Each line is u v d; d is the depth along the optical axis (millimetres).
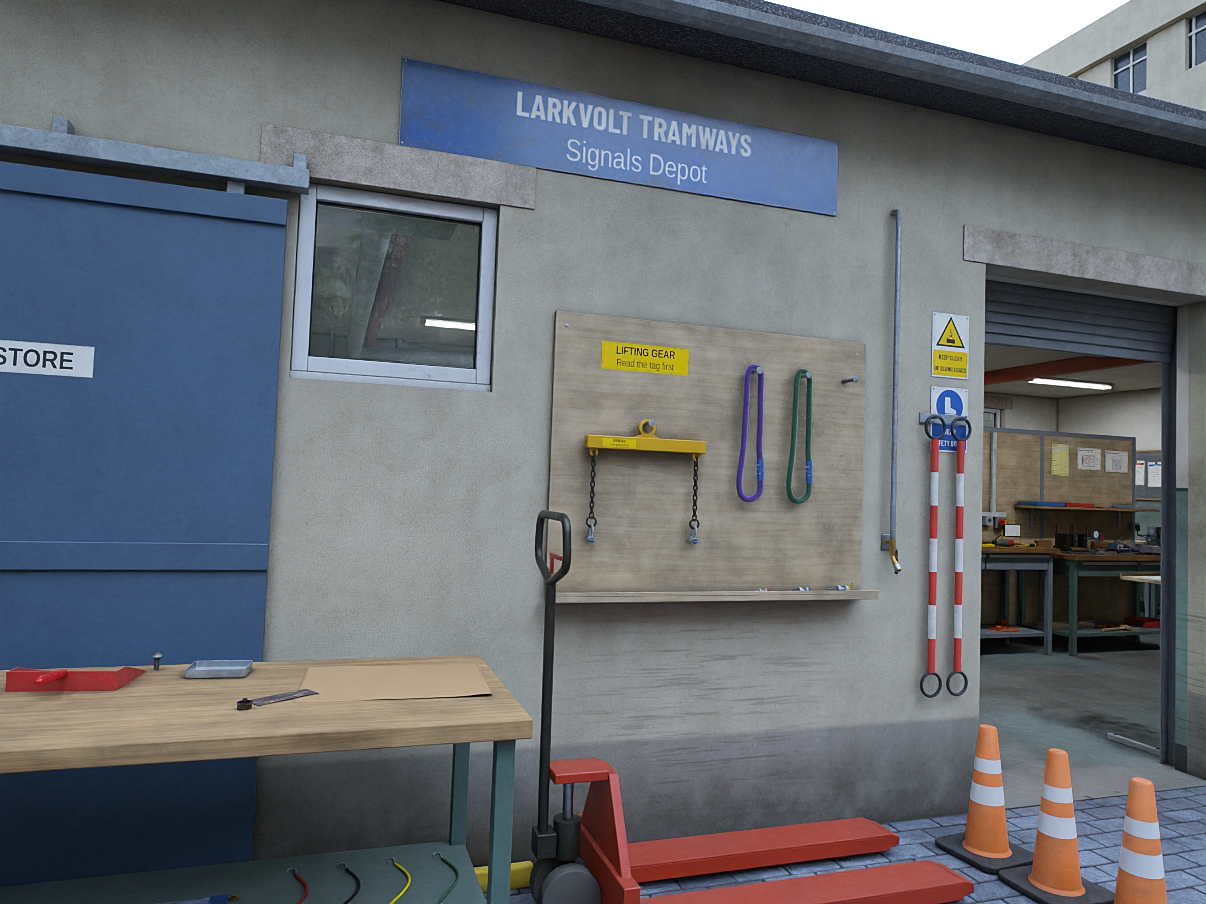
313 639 2589
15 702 1879
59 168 2407
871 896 2477
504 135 2834
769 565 3096
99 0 2455
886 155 3352
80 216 2381
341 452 2634
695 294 3055
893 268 3345
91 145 2370
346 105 2674
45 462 2333
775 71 3169
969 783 3383
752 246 3139
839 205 3271
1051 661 6624
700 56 3078
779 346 3141
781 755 3108
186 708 1880
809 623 3165
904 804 3278
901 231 3307
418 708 1948
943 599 3371
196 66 2534
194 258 2474
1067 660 6690
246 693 2026
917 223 3391
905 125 3387
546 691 2427
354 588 2633
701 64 3094
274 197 2594
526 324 2844
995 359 8239
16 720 1748
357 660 2432
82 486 2361
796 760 3128
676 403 2995
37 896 2082
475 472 2770
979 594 3431
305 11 2643
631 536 2922
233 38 2571
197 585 2448
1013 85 3119
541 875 2449
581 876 2375
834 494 3198
